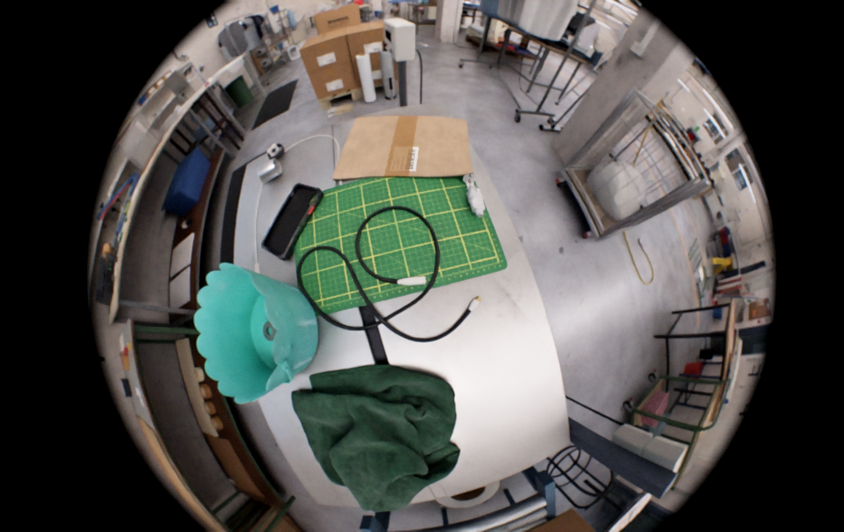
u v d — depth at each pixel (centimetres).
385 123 37.9
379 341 29.9
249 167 34.8
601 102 71.0
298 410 23.5
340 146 36.8
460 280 31.1
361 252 31.1
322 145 36.3
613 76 48.1
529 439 25.9
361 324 29.2
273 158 30.6
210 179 93.8
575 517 15.1
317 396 24.0
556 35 63.4
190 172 72.5
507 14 63.3
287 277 29.9
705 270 133.8
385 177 34.4
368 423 22.3
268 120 135.9
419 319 29.8
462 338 29.6
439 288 31.0
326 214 32.3
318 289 29.5
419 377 25.7
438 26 167.2
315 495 20.0
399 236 32.0
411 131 37.4
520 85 158.8
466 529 20.0
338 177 34.0
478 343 29.5
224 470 46.0
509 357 29.2
